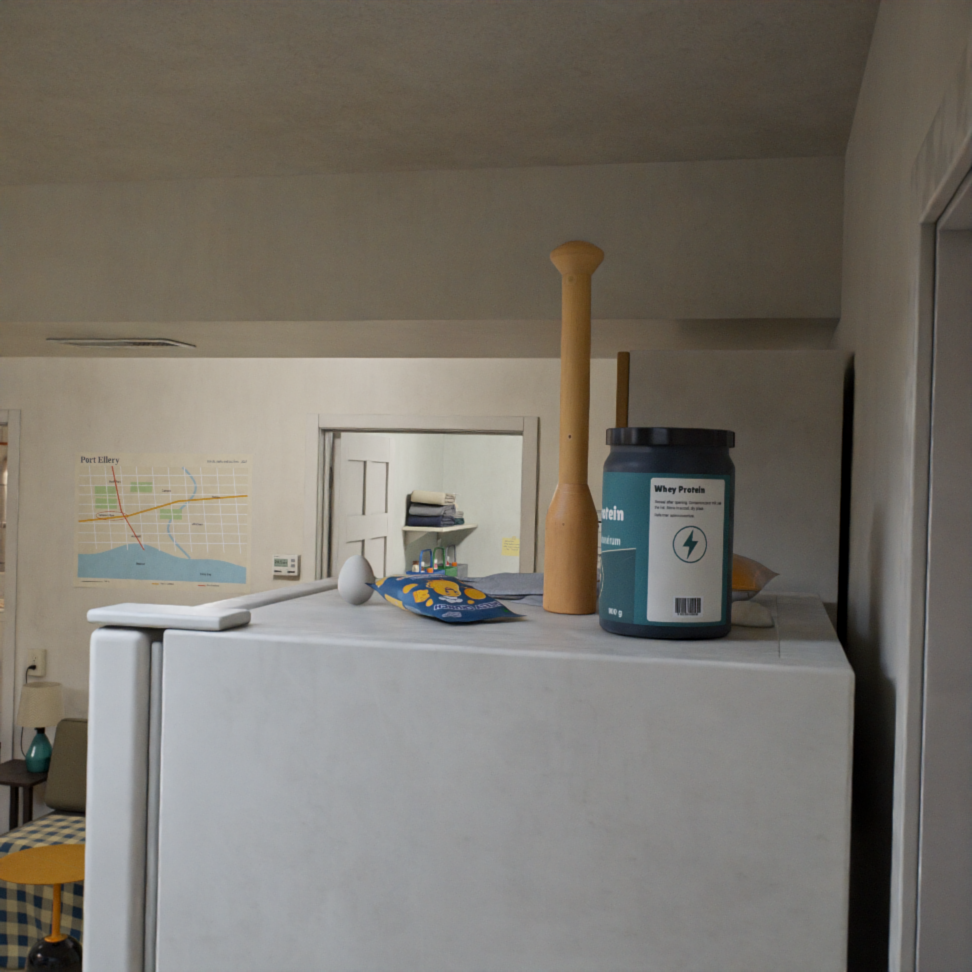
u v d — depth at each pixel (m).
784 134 1.953
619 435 1.158
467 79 1.722
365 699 1.071
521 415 4.803
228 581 5.095
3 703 5.335
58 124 2.002
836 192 2.072
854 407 1.665
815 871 0.982
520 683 1.038
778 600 1.561
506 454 7.396
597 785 1.023
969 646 0.851
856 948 1.385
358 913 1.073
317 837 1.082
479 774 1.047
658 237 2.143
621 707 1.018
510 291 2.205
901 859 0.868
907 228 1.054
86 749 4.882
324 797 1.080
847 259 1.921
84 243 2.407
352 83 1.753
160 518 5.169
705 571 1.134
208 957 1.107
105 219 2.396
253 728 1.096
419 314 2.246
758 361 1.703
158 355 3.078
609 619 1.164
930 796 0.857
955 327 0.853
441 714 1.055
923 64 0.969
